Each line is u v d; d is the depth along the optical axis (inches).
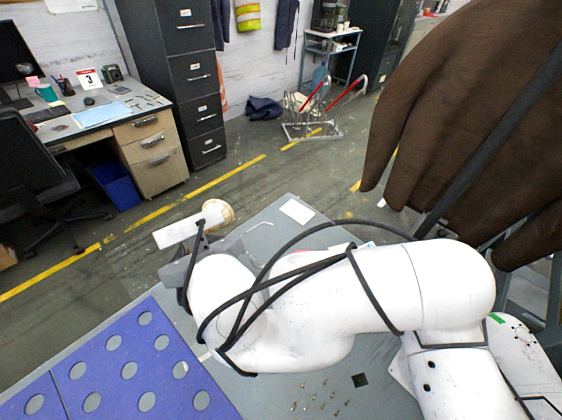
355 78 150.77
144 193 74.39
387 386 20.03
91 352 20.39
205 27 64.61
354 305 7.85
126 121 58.66
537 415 10.21
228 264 10.53
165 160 73.59
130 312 22.89
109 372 19.50
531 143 23.13
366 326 8.02
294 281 8.20
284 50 122.48
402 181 32.32
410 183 31.47
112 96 65.95
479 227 27.41
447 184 31.71
